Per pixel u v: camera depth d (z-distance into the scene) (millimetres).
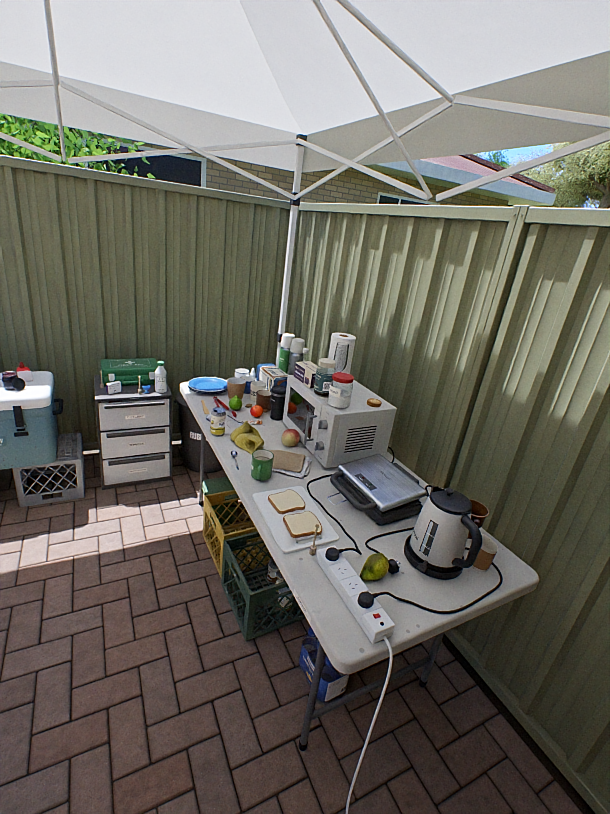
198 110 2092
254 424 1996
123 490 2576
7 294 2339
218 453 1728
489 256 1553
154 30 1562
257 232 2814
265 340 3139
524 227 1397
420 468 1964
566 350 1327
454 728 1539
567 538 1368
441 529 1177
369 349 2262
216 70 1794
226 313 2946
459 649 1786
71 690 1500
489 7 1001
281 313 2707
